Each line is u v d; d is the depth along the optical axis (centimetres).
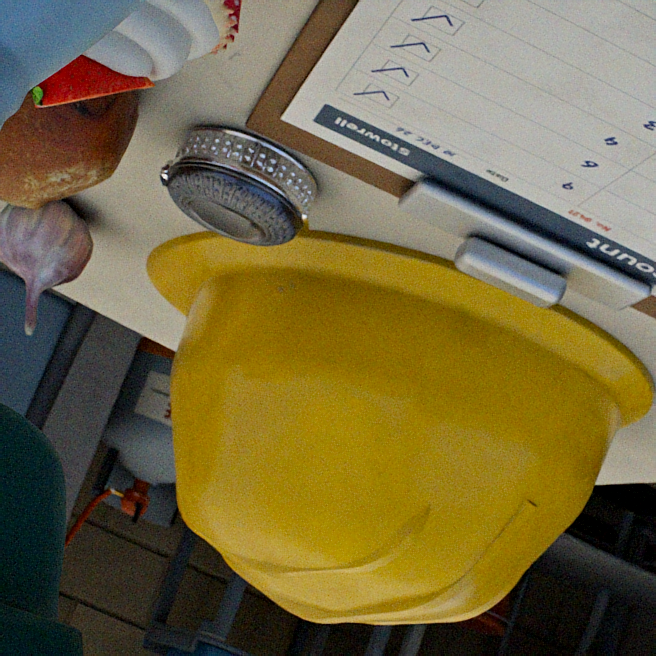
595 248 53.3
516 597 397.2
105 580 349.7
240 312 64.9
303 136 53.0
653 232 50.3
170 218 67.8
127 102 52.1
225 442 63.8
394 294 61.7
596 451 65.4
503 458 61.3
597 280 54.4
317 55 46.6
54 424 272.5
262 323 63.6
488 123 46.8
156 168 62.2
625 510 409.3
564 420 62.9
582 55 40.9
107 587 349.7
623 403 66.8
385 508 60.8
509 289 54.9
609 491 395.5
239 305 65.2
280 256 64.2
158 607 330.6
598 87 42.3
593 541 428.5
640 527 413.5
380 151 51.6
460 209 52.5
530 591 416.2
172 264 72.1
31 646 12.7
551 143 46.6
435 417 60.4
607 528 433.9
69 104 49.6
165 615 330.9
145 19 37.0
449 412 60.5
